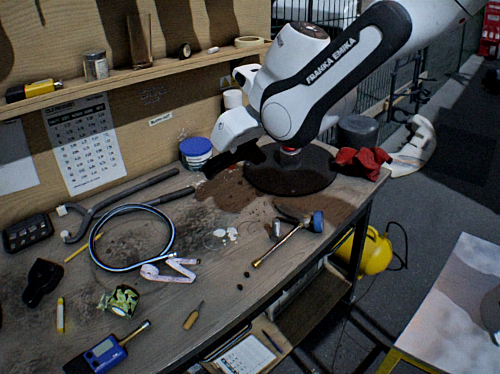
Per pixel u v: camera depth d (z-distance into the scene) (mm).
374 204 1991
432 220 1810
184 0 872
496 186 2119
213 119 1070
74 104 639
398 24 322
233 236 673
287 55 470
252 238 674
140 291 459
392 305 1200
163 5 817
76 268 454
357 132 1629
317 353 946
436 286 505
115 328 354
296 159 960
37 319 283
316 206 811
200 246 624
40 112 556
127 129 791
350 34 343
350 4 5663
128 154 804
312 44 461
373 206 1971
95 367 244
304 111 376
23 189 514
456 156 2598
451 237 1642
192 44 934
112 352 288
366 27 337
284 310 1008
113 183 766
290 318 971
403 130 3112
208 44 987
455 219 1801
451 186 2166
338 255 1412
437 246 1579
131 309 389
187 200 779
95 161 709
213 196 813
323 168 982
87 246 527
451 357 339
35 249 448
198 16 929
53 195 595
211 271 557
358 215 958
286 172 949
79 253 498
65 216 594
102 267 475
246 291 519
